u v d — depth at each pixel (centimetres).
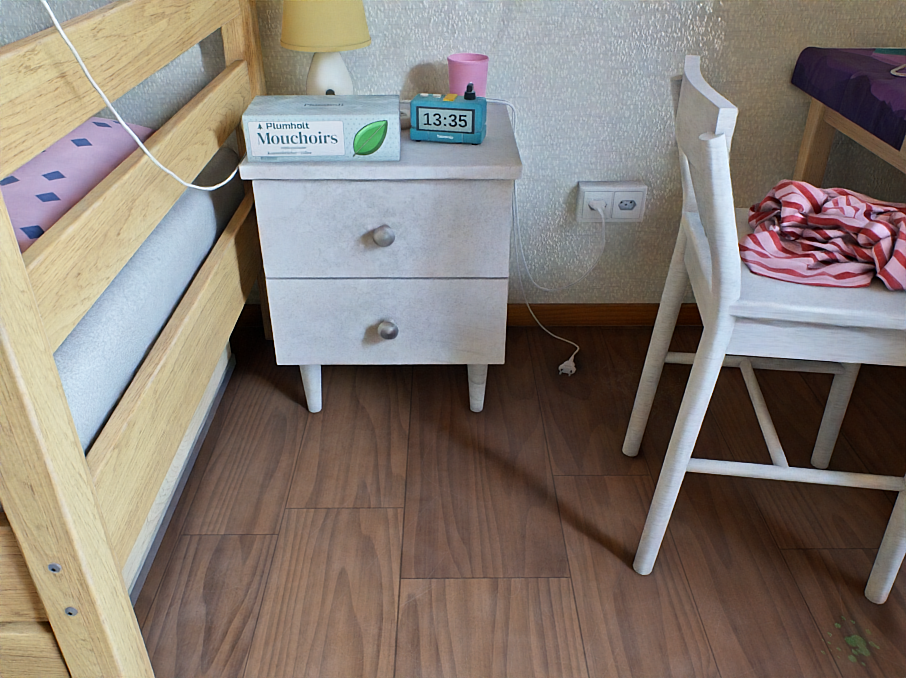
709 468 101.0
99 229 77.7
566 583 110.2
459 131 120.8
